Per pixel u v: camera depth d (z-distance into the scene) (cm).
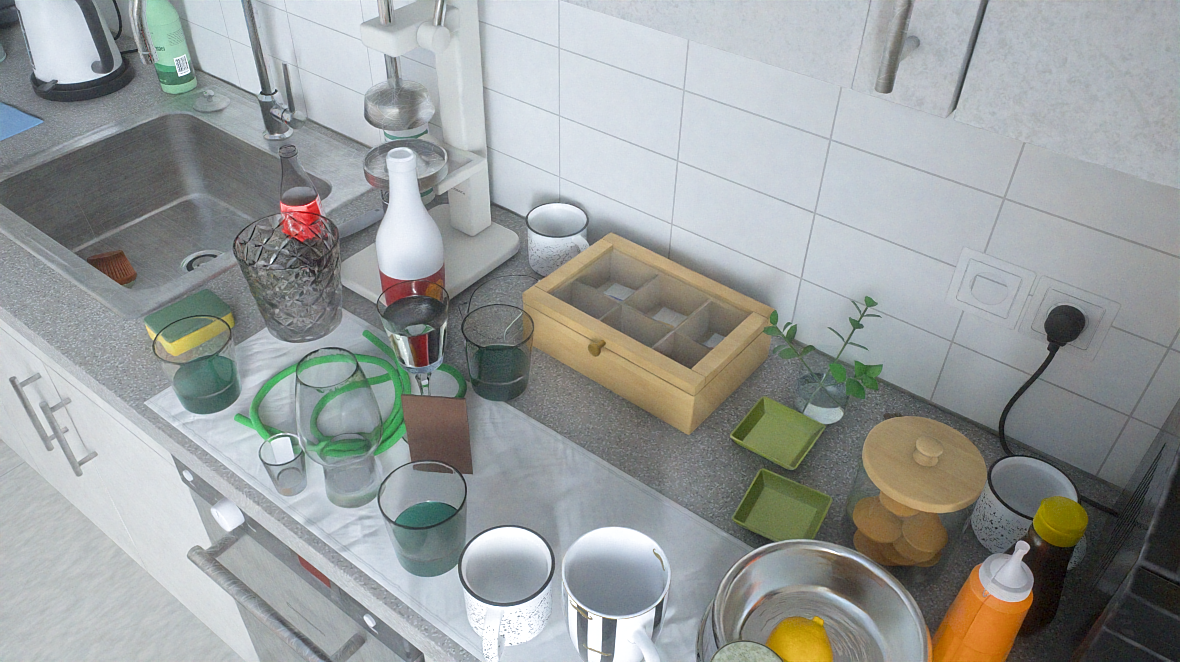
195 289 130.4
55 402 155.0
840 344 119.7
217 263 134.8
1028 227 96.1
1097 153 57.3
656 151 122.1
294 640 111.2
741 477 105.6
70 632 189.2
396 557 96.3
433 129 148.8
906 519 96.4
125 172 168.3
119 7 192.3
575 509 101.5
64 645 187.0
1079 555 92.2
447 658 88.8
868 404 115.1
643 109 119.7
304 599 119.1
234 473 104.7
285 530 99.6
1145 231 89.1
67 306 127.0
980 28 57.9
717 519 100.9
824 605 91.2
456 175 122.8
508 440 109.2
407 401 98.1
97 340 121.7
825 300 117.5
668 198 125.1
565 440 109.4
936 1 58.5
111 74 175.9
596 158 129.6
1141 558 64.3
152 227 171.8
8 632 189.0
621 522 100.2
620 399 115.0
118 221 170.6
